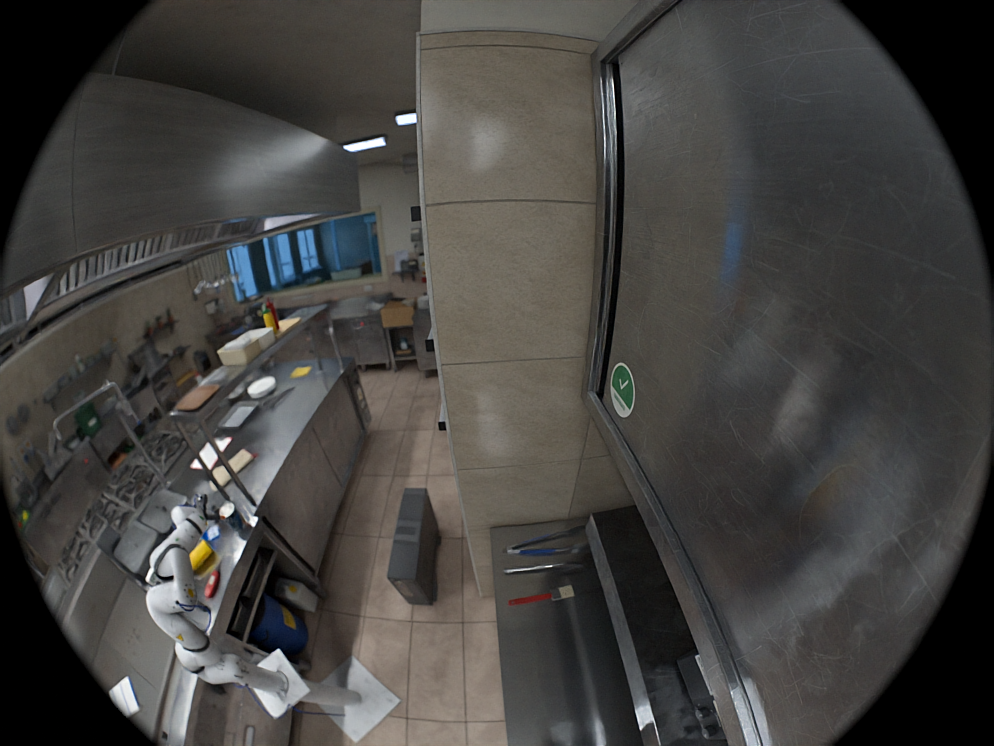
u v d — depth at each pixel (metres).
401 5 0.518
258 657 0.617
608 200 0.508
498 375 0.743
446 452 2.682
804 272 0.154
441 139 0.475
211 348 3.964
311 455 1.674
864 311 0.099
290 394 1.973
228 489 1.116
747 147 0.172
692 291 0.325
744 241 0.220
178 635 0.244
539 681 0.535
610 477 0.976
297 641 0.994
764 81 0.109
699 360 0.325
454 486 2.323
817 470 0.144
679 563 0.314
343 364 2.391
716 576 0.249
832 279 0.125
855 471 0.104
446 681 1.002
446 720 0.788
